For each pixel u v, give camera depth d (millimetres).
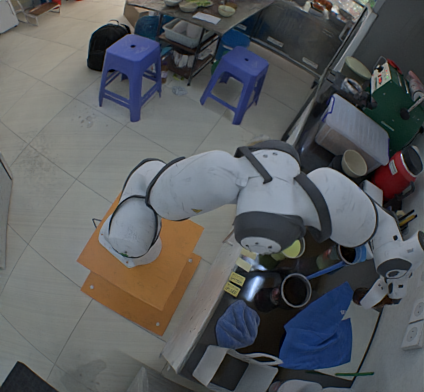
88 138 1770
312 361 778
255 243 454
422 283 743
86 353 1240
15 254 1343
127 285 920
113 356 1276
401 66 1218
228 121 2100
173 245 1017
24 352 1105
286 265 903
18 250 1359
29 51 2028
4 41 2045
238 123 2092
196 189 486
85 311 1341
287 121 2258
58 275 1379
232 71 1773
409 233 1003
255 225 444
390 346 714
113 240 617
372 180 1159
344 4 4760
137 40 1579
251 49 2620
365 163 1019
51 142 1692
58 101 1839
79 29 2279
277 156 500
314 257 939
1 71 1852
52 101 1828
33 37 2140
